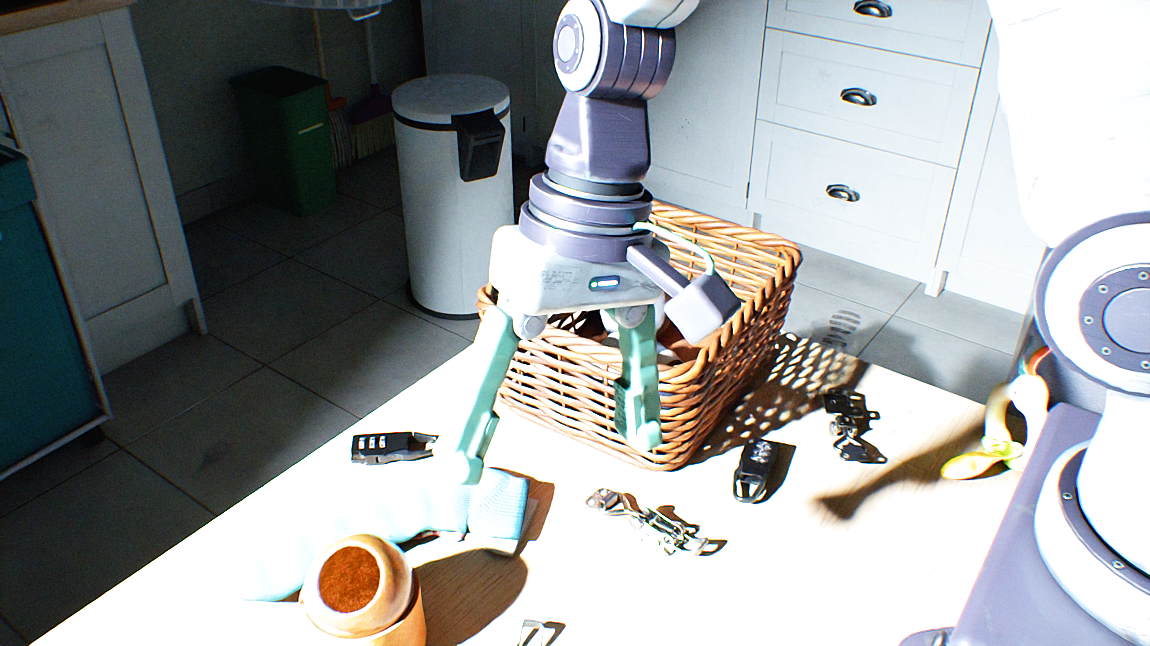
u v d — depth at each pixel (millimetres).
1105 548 406
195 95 3024
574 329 966
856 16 2535
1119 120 340
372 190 3356
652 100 3049
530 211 490
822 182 2806
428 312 2674
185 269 2473
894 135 2603
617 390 566
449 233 2516
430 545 735
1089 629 402
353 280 2836
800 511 766
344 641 604
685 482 794
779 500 776
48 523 2001
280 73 3188
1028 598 416
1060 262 366
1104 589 397
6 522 2003
